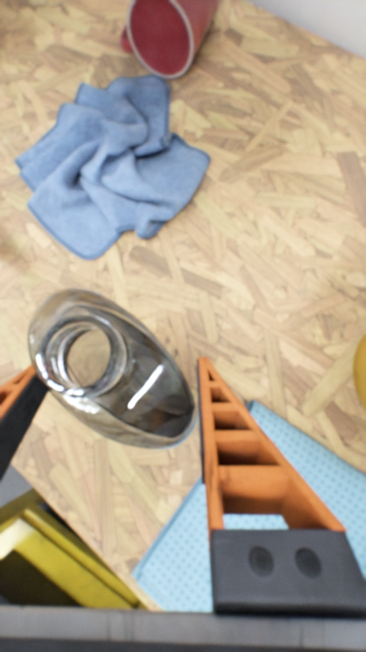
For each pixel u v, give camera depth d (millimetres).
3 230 317
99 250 301
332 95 331
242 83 343
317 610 54
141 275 295
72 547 619
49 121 347
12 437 100
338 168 309
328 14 335
